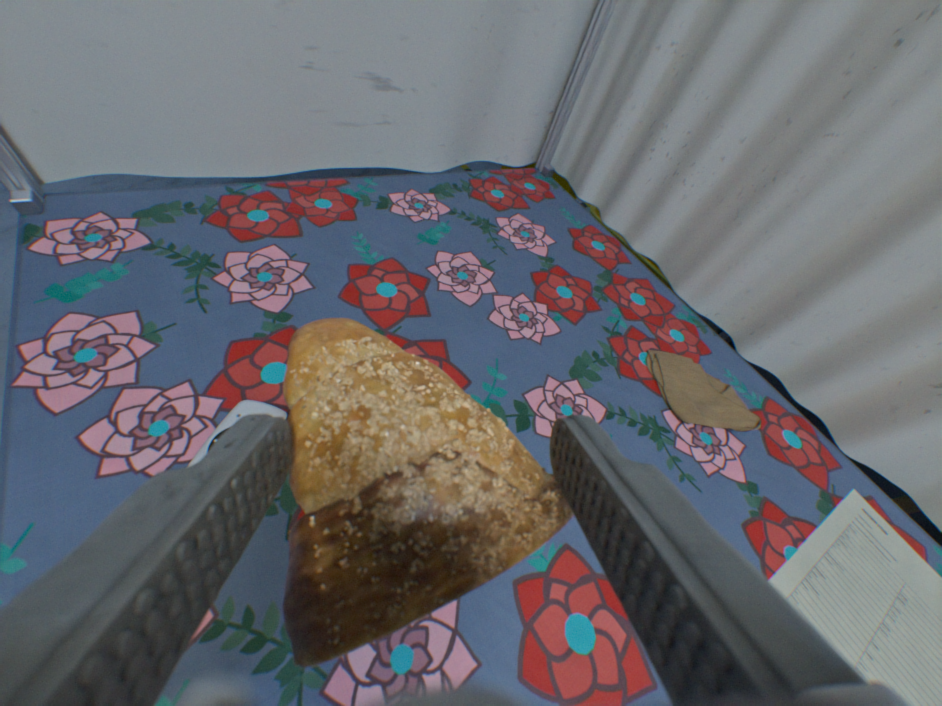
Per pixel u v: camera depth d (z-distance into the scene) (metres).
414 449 0.096
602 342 0.494
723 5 0.471
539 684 0.262
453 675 0.254
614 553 0.073
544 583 0.302
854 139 0.397
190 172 0.489
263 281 0.418
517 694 0.256
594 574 0.315
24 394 0.293
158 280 0.386
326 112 0.520
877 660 0.329
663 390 0.464
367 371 0.115
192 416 0.314
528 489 0.105
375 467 0.093
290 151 0.529
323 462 0.099
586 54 0.601
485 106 0.636
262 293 0.408
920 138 0.367
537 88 0.638
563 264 0.581
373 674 0.244
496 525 0.089
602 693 0.268
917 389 0.419
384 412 0.102
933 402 0.404
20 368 0.304
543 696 0.259
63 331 0.330
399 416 0.101
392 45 0.495
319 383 0.111
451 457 0.092
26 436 0.277
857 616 0.349
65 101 0.395
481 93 0.607
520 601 0.290
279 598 0.256
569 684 0.266
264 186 0.519
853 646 0.331
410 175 0.631
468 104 0.602
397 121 0.574
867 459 0.468
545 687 0.262
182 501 0.063
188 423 0.310
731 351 0.551
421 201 0.591
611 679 0.274
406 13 0.473
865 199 0.411
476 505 0.087
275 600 0.255
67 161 0.429
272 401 0.338
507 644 0.271
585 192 0.719
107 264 0.383
